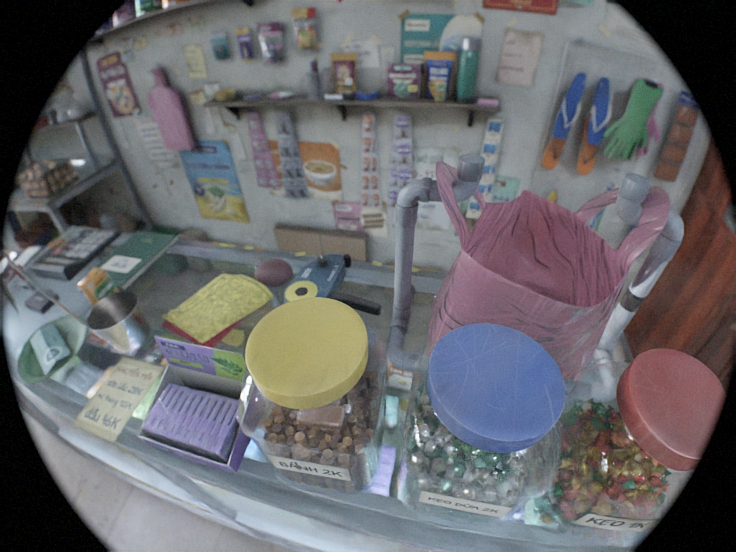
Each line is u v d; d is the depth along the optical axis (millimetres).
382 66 1231
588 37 987
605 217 1402
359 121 1404
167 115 1532
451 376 262
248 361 277
